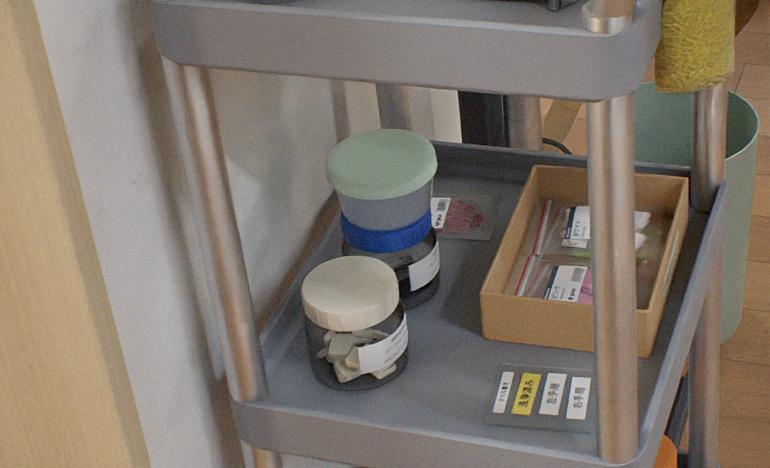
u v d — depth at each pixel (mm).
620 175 833
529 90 816
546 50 799
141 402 984
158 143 965
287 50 854
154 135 959
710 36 851
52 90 831
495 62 813
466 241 1187
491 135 1419
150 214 966
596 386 926
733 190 1610
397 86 1220
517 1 869
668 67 858
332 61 848
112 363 926
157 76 954
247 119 1082
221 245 959
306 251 1210
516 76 814
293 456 1234
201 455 1075
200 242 965
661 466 1268
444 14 865
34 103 819
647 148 1757
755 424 1628
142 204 955
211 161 927
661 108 1732
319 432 1020
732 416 1641
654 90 1720
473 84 826
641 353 1056
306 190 1196
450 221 1210
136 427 964
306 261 1150
